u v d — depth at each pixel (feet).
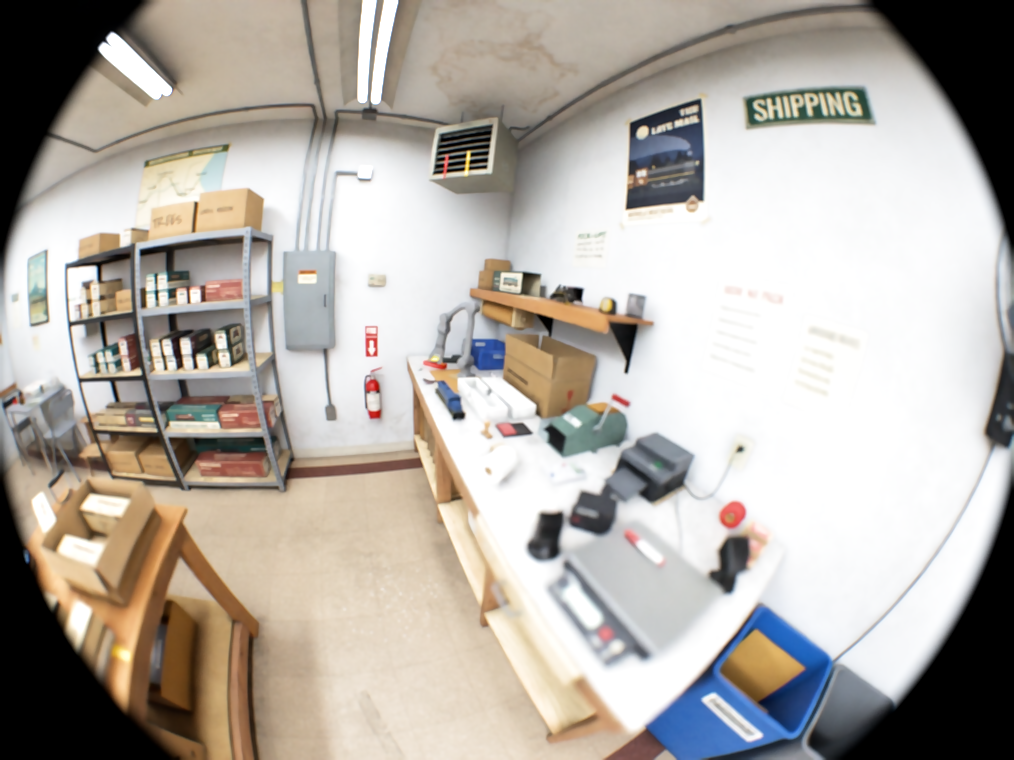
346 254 5.934
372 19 1.797
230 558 3.191
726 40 1.467
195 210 3.107
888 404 1.091
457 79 3.666
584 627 1.401
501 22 2.198
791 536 1.824
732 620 1.278
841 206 1.294
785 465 2.054
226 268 4.608
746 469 2.472
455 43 2.662
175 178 3.047
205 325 4.675
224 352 4.263
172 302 3.405
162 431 3.541
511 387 5.294
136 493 1.122
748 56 1.421
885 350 1.127
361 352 6.813
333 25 1.771
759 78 1.477
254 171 4.179
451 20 2.135
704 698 1.207
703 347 3.031
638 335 3.961
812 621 1.206
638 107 3.235
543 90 3.893
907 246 0.752
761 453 2.327
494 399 4.700
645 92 3.024
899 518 0.758
